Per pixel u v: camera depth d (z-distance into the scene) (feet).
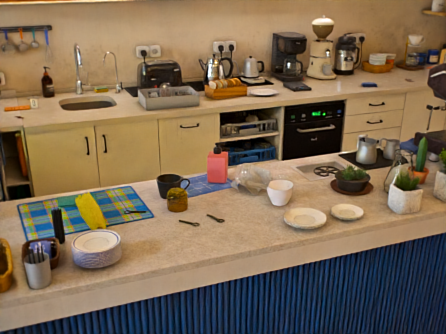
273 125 12.346
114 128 10.685
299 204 6.981
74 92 12.369
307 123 12.348
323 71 13.658
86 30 12.007
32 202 6.983
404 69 14.867
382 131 13.264
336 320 7.089
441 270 7.500
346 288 6.926
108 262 5.529
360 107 12.733
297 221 6.446
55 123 10.175
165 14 12.520
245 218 6.614
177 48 12.938
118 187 7.431
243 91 12.072
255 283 6.316
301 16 13.826
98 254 5.443
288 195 6.847
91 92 12.375
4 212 6.742
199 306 6.152
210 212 6.761
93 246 5.606
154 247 5.964
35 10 11.467
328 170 8.093
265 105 11.674
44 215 6.644
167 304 5.972
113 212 6.726
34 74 11.957
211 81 11.953
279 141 12.390
